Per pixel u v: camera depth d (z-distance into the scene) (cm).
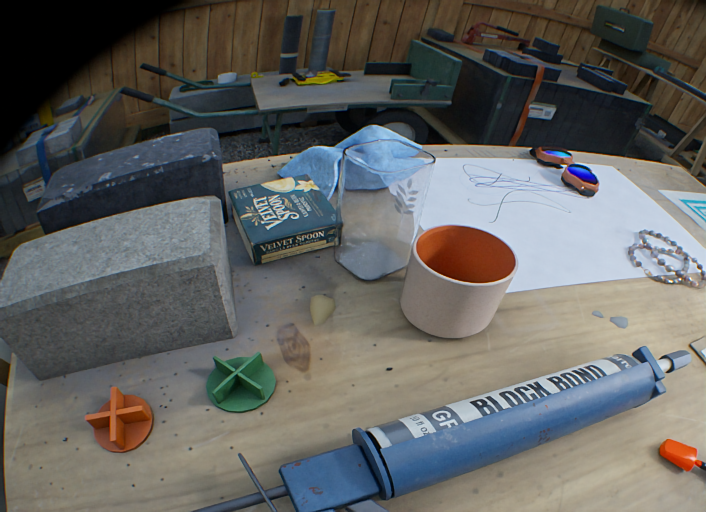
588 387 31.8
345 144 50.1
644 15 195.5
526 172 59.3
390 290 40.6
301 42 173.1
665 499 34.2
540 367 39.1
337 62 196.4
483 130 177.3
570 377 32.7
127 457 27.3
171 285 26.7
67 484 24.8
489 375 37.5
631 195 63.1
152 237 26.4
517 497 32.1
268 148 185.3
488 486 32.2
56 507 23.6
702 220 65.0
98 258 24.5
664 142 230.6
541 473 33.5
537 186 57.3
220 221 29.4
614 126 193.1
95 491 25.3
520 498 32.1
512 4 179.1
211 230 27.8
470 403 30.2
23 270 22.6
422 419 28.7
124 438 27.7
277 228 37.9
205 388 31.8
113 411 26.9
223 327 32.9
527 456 34.1
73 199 28.6
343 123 192.3
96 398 29.0
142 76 147.0
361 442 27.7
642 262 52.0
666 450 35.4
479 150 61.0
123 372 30.8
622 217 57.7
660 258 51.8
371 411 33.6
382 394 34.6
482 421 28.6
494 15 187.7
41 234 123.0
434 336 38.7
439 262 39.5
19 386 27.3
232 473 28.8
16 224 111.1
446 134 195.4
